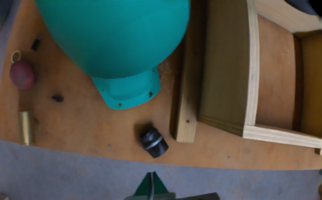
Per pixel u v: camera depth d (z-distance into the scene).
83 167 1.395
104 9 0.086
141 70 0.133
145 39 0.101
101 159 1.391
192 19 0.409
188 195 1.465
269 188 1.509
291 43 0.459
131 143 0.487
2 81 0.442
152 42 0.105
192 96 0.438
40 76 0.449
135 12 0.088
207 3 0.398
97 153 0.487
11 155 1.356
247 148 0.504
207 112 0.389
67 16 0.091
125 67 0.119
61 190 1.418
